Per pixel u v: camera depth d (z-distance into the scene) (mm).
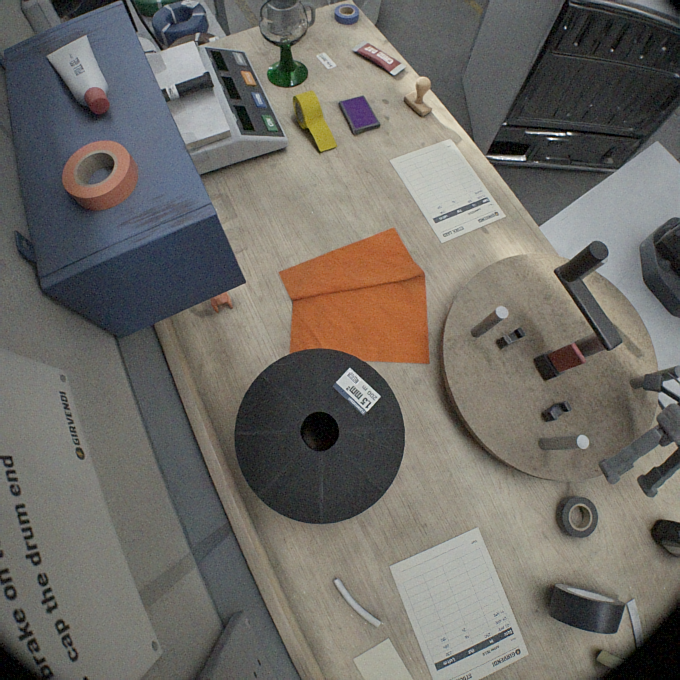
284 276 725
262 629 449
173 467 447
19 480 193
